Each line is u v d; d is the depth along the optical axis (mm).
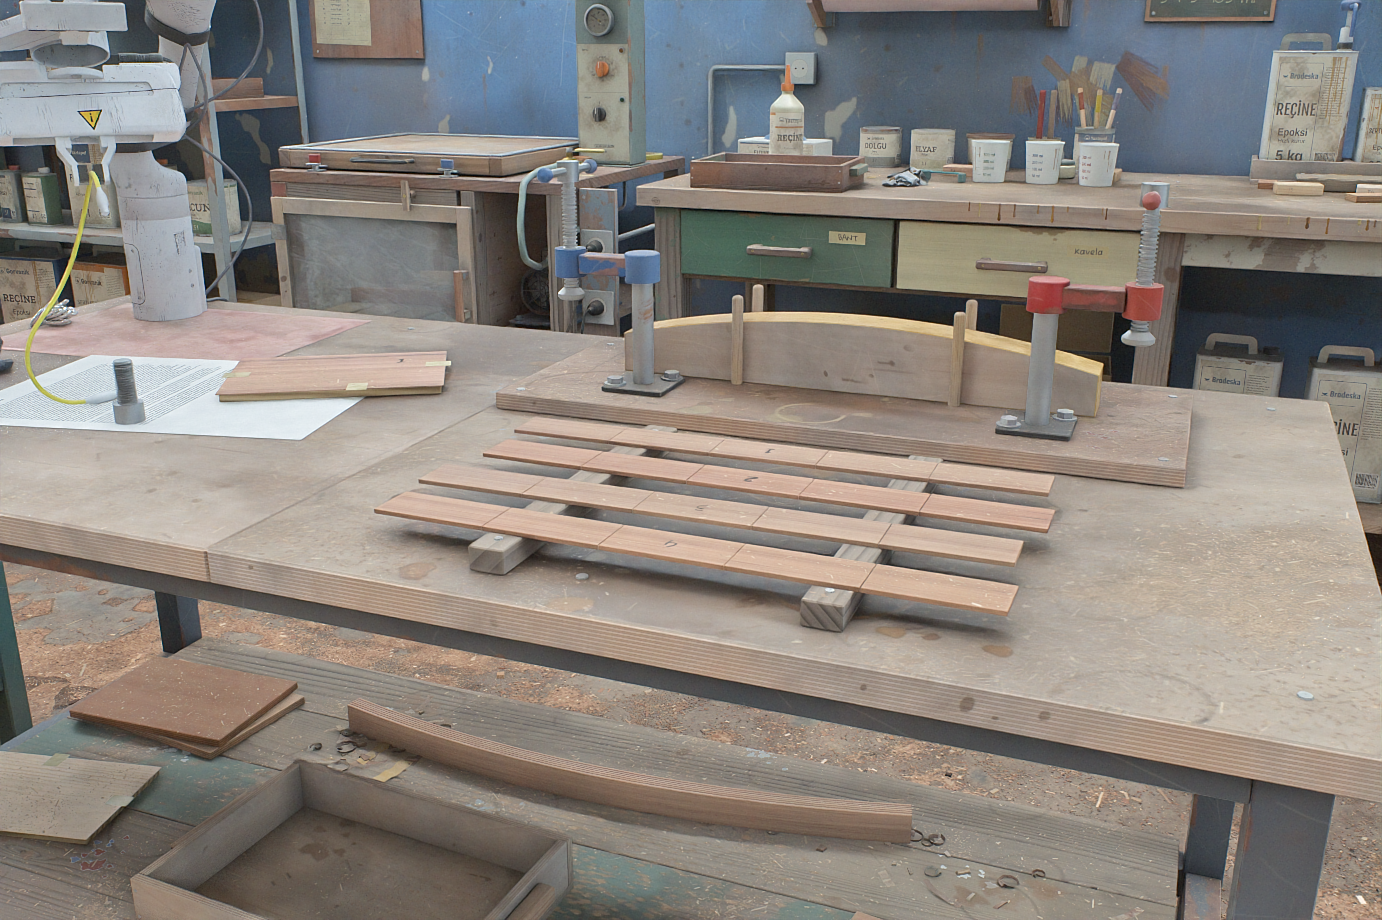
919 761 2193
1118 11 3249
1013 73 3386
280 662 2024
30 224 4320
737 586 933
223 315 1844
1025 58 3364
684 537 960
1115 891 1481
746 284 3696
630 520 1061
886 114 3540
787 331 1380
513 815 1626
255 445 1257
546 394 1368
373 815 1579
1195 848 1532
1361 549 1001
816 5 3413
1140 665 816
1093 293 1181
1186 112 3259
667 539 956
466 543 1013
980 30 3385
